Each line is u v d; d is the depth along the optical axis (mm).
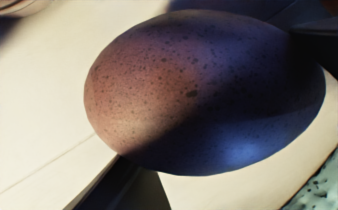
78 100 131
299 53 77
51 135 136
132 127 77
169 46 74
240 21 78
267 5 117
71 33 123
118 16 121
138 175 100
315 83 78
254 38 73
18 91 131
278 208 143
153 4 119
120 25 122
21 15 114
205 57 70
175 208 144
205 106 69
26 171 141
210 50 71
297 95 73
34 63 127
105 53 87
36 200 145
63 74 128
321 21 62
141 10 120
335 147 133
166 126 73
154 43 76
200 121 70
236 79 68
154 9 120
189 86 70
